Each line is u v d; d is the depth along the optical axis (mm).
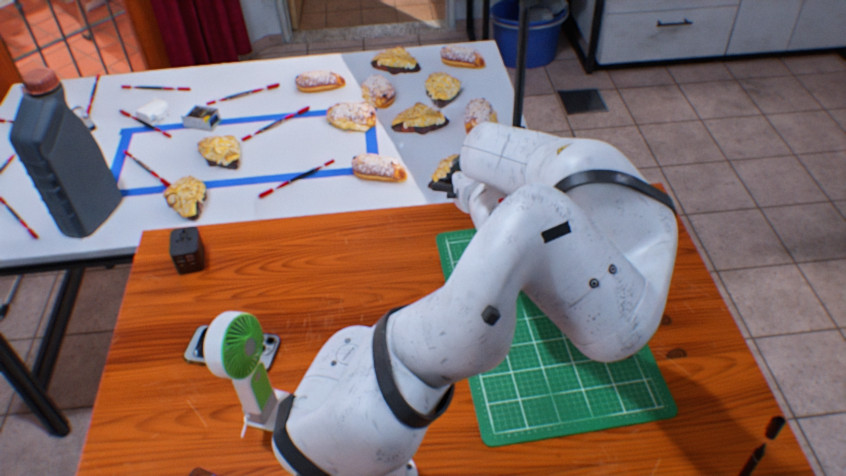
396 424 590
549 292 556
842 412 2021
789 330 2238
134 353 1124
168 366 1104
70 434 2046
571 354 1094
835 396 2058
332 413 602
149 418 1037
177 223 1564
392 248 1278
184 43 3078
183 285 1228
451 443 994
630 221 631
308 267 1250
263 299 1199
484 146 814
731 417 1008
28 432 2054
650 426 1002
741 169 2827
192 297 1207
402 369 617
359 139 1769
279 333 1145
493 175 802
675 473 949
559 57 3496
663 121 3080
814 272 2414
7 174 1714
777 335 2228
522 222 532
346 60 2052
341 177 1662
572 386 1052
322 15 3901
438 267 1241
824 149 2906
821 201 2676
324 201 1602
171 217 1579
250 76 2005
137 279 1242
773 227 2580
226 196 1626
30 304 2419
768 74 3333
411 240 1292
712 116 3097
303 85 1907
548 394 1043
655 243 633
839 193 2705
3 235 1554
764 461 957
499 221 541
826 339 2208
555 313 571
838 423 1993
